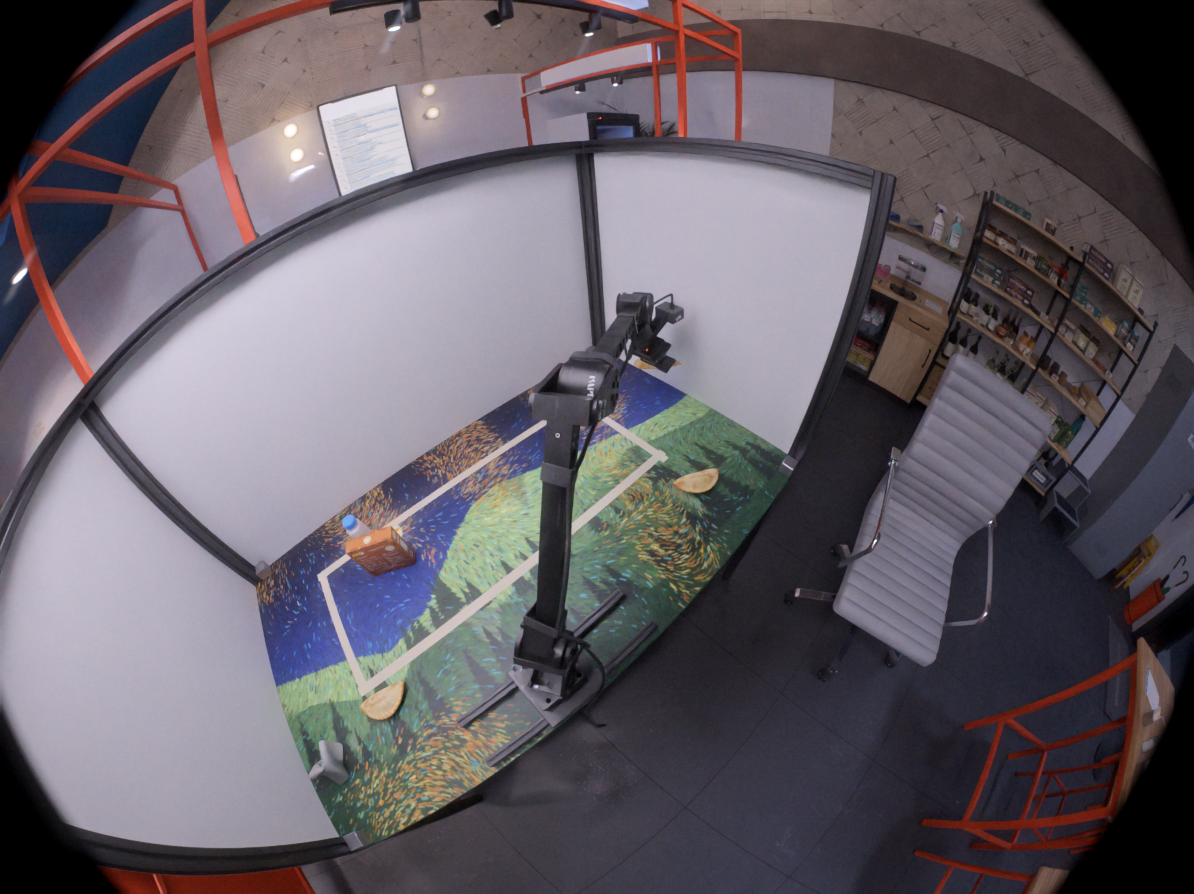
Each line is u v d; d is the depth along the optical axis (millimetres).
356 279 656
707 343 964
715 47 869
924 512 983
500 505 911
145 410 375
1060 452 1037
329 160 1429
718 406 1069
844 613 911
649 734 1104
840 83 1220
